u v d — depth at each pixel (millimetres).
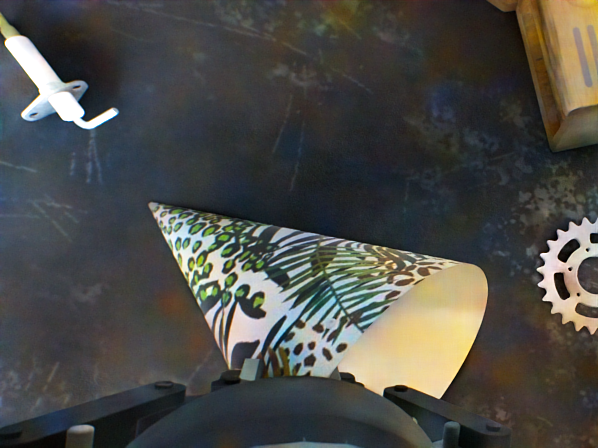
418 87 384
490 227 382
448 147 383
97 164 353
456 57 389
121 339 346
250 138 366
